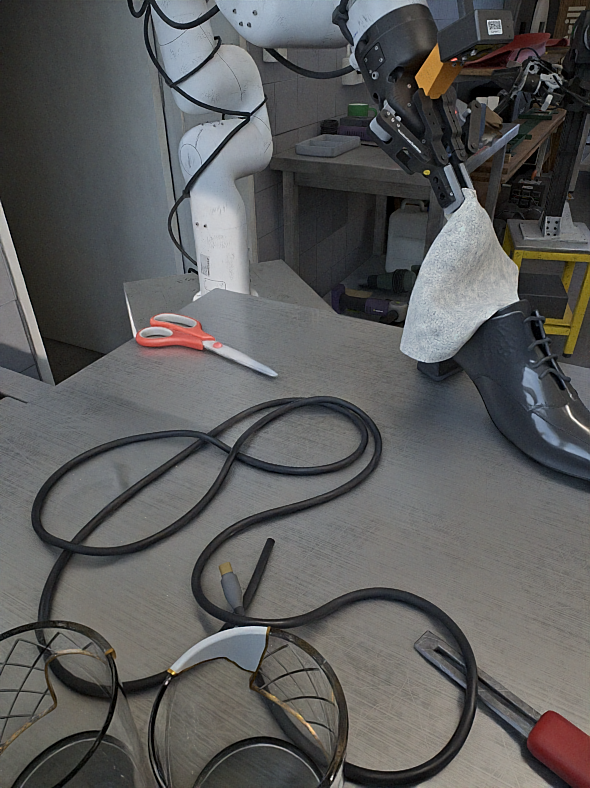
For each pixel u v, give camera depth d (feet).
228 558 1.335
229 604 1.230
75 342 8.313
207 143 2.888
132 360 2.126
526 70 5.993
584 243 7.246
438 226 5.522
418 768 0.936
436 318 1.616
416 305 1.664
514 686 1.069
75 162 6.584
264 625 1.126
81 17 5.609
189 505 1.483
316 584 1.269
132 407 1.866
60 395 1.933
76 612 1.219
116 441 1.681
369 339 2.235
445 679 1.083
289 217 6.277
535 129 11.154
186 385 1.974
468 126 1.720
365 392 1.918
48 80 6.173
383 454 1.644
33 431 1.765
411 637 1.157
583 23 6.191
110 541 1.385
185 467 1.610
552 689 1.063
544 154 14.974
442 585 1.262
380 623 1.185
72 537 1.397
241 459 1.615
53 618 1.208
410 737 0.996
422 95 1.617
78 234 7.157
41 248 7.610
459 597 1.235
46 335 8.552
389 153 1.647
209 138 2.893
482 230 1.651
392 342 2.211
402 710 1.035
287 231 6.378
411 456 1.635
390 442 1.690
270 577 1.287
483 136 5.262
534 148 10.034
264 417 1.769
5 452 1.680
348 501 1.486
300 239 7.111
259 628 0.797
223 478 1.535
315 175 5.916
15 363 3.869
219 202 3.064
